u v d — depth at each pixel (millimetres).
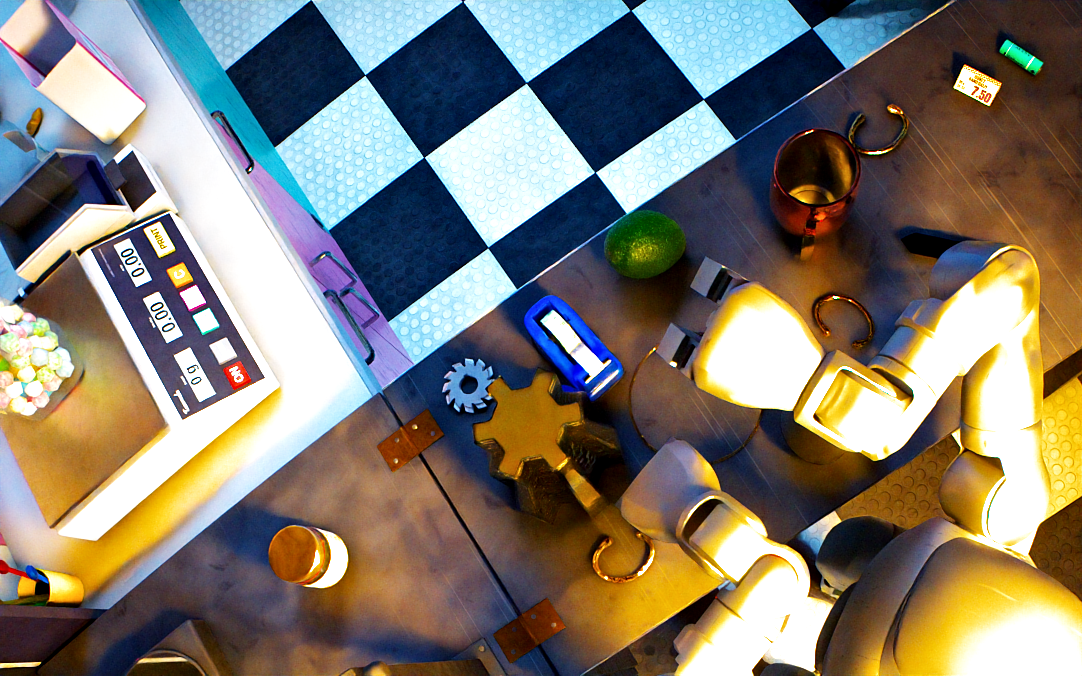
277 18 2026
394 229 1979
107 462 1019
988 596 538
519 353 967
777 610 667
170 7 1749
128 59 1120
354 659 1021
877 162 877
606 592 958
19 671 1093
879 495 1782
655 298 934
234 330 1045
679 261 927
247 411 1076
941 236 867
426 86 1951
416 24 1950
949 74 856
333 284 1504
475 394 971
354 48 1985
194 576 1062
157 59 1110
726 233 915
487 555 983
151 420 1004
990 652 536
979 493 700
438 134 1949
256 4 2037
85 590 1155
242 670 1052
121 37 1121
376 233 1989
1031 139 841
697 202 919
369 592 1014
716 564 678
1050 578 549
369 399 1006
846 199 805
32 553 1173
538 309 909
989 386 655
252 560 1044
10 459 1177
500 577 981
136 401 1007
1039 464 685
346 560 1001
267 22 2032
